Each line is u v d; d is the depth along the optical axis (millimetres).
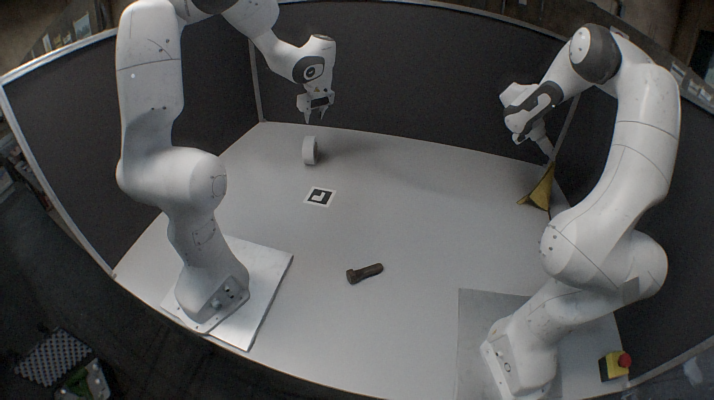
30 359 386
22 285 893
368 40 973
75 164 406
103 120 472
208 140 974
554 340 335
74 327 884
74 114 370
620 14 1610
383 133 1252
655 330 308
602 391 334
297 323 536
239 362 1041
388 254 701
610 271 219
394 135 1245
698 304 200
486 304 563
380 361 477
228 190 884
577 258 240
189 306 456
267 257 656
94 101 424
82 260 1294
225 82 984
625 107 212
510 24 773
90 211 474
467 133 1141
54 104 300
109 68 437
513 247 722
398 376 451
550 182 787
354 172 992
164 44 249
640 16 1658
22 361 342
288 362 464
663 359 245
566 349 451
